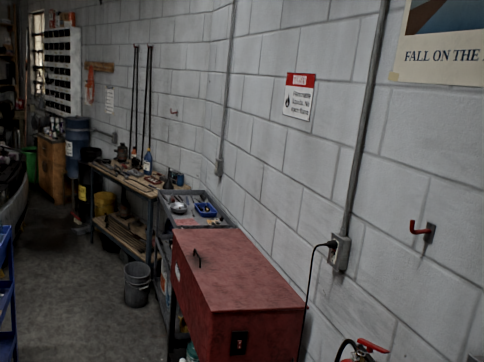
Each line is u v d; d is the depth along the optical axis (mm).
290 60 1815
